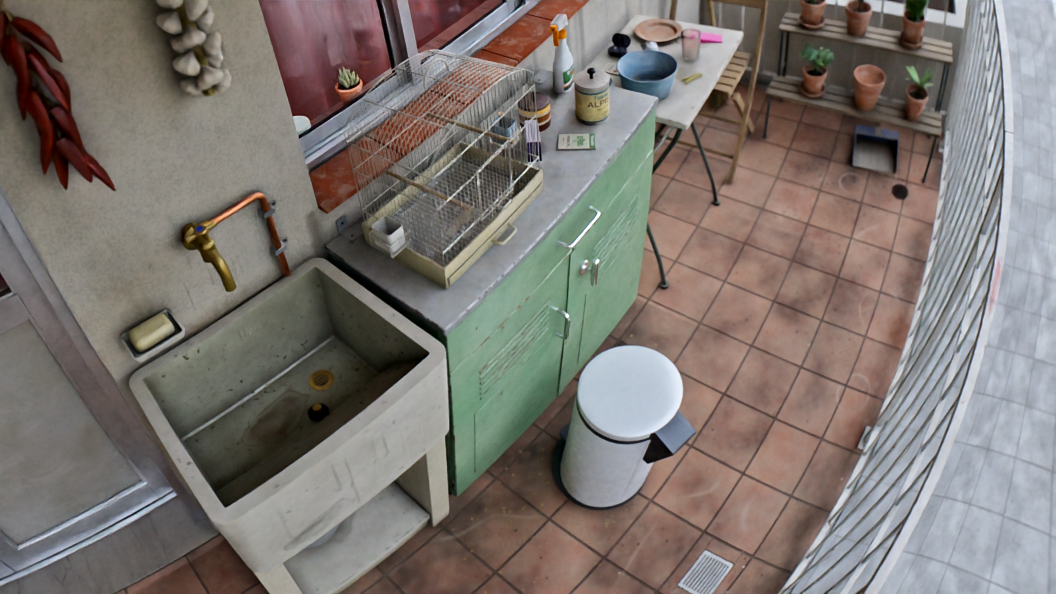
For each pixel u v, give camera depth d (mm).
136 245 1110
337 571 1088
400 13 1503
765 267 1297
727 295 1311
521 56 1510
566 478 1072
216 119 1144
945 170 864
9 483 1324
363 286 1218
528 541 1004
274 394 1219
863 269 991
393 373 1012
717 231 1541
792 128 1689
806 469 637
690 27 1608
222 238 1191
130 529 1446
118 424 1417
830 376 813
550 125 1364
